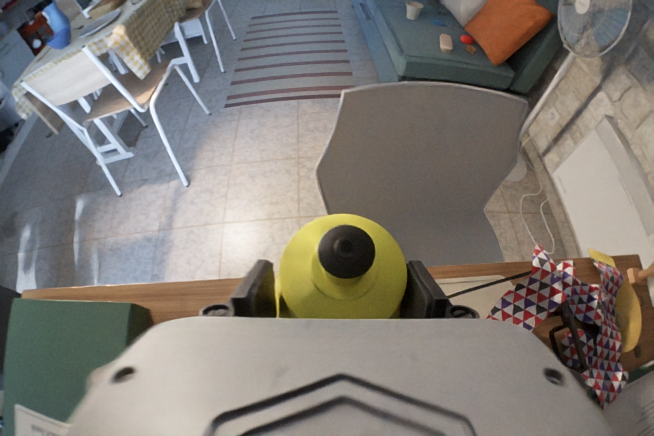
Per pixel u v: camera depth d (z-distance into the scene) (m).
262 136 1.356
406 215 0.648
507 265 0.325
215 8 2.067
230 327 0.059
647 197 0.589
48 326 0.260
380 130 0.441
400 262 0.120
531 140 1.290
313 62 1.584
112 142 1.212
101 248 1.160
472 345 0.052
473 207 0.625
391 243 0.123
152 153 1.348
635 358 0.274
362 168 0.515
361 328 0.058
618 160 0.692
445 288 0.314
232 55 1.662
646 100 0.528
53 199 1.282
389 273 0.117
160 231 1.183
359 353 0.051
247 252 1.144
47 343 0.253
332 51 1.636
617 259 0.328
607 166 0.749
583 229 0.938
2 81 1.085
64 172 1.353
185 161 1.316
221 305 0.096
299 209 1.209
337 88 1.480
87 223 1.211
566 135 1.026
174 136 1.384
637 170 0.615
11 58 1.080
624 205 0.699
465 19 1.090
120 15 0.696
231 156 1.315
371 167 0.518
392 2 1.213
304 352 0.051
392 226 0.656
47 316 0.264
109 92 0.939
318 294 0.113
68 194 1.287
